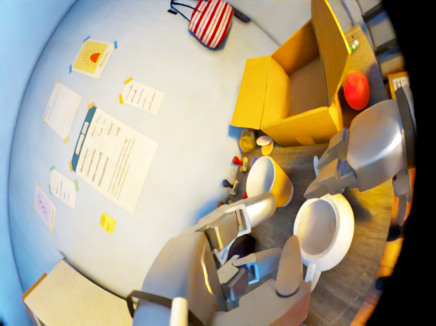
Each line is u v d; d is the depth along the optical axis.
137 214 0.533
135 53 0.564
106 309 0.339
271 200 0.099
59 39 0.485
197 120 0.592
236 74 0.638
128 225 0.523
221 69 0.625
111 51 0.544
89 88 0.522
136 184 0.538
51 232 0.436
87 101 0.518
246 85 0.409
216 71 0.620
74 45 0.508
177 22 0.606
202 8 0.504
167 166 0.563
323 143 0.193
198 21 0.501
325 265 0.078
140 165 0.545
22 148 0.417
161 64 0.580
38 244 0.397
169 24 0.598
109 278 0.483
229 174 0.603
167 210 0.553
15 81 0.307
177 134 0.576
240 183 0.522
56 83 0.483
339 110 0.139
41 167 0.451
